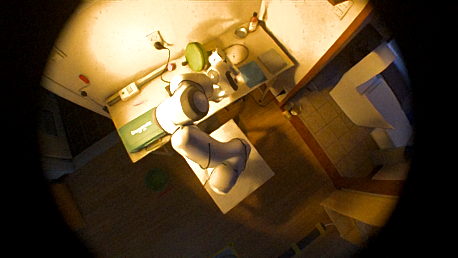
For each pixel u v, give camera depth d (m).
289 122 1.769
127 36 0.782
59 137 1.557
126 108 1.030
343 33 0.738
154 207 1.550
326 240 1.487
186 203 1.566
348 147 1.713
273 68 1.105
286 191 1.603
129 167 1.634
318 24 0.839
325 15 0.770
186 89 0.500
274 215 1.549
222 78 0.789
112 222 1.500
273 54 1.117
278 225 1.527
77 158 1.633
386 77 1.929
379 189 1.063
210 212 1.550
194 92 0.484
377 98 1.389
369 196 1.154
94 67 0.810
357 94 1.467
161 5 0.744
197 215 1.541
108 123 1.739
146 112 0.948
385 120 1.341
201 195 1.586
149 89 1.063
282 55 1.137
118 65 0.903
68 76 0.743
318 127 1.761
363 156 1.690
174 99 0.497
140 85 1.037
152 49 0.956
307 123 1.770
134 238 1.472
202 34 1.089
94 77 0.863
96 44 0.710
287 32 1.081
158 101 1.044
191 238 1.489
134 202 1.555
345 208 1.238
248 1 1.038
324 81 1.894
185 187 1.601
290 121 1.772
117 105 1.034
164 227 1.507
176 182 1.610
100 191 1.568
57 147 1.465
